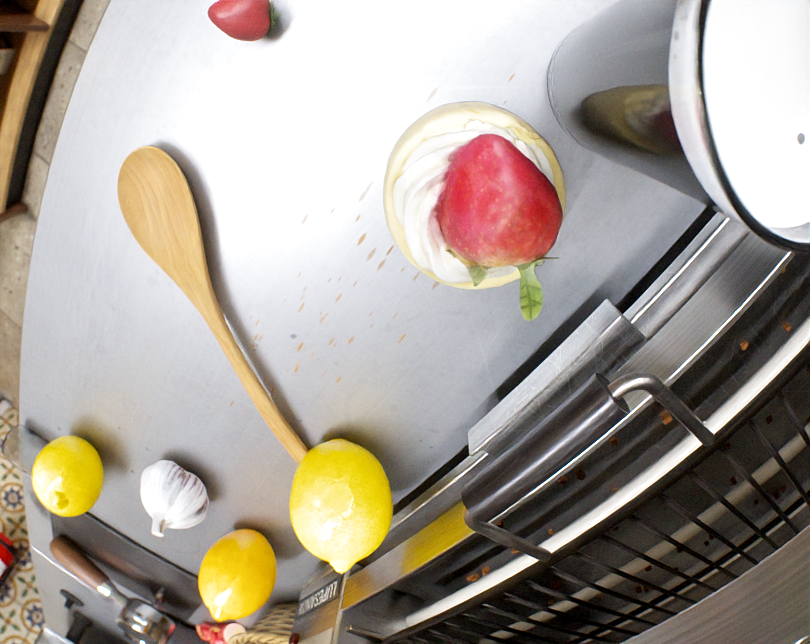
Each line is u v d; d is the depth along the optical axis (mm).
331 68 171
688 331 151
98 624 588
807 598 61
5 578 1024
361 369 243
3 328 1382
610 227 197
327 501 214
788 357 150
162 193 196
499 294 217
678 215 190
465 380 243
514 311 221
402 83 173
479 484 150
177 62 169
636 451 220
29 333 251
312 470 228
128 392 267
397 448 270
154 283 225
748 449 219
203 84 174
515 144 137
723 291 143
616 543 165
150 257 202
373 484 230
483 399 248
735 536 265
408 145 152
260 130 185
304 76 173
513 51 163
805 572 66
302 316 230
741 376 194
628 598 193
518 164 131
